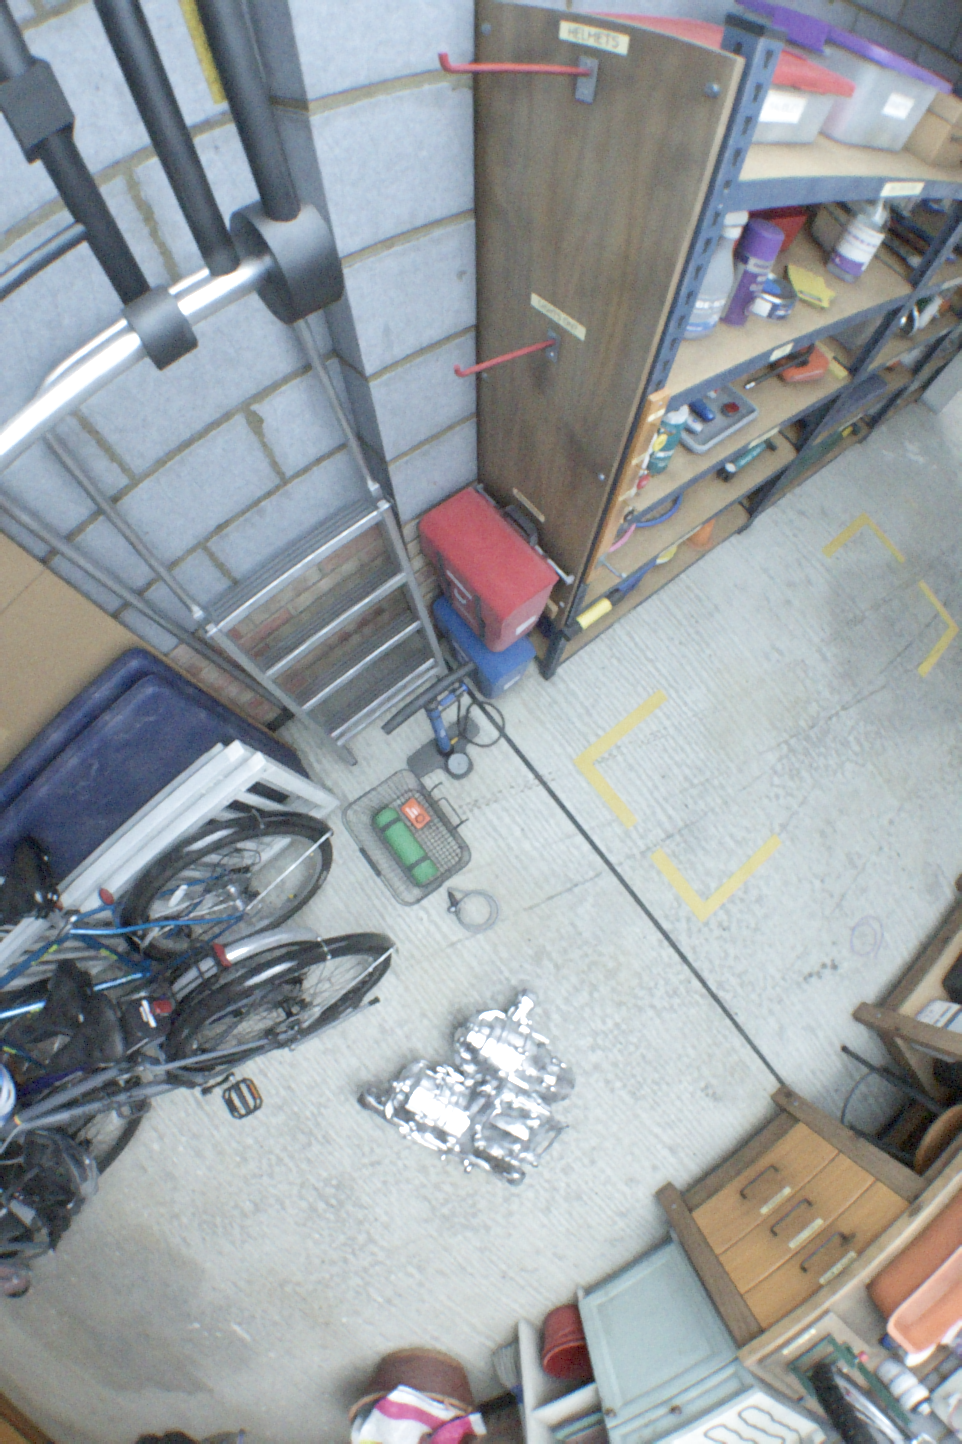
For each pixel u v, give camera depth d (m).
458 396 0.918
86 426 0.574
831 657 1.945
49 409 0.232
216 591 1.089
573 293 0.572
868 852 1.801
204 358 0.620
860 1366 0.574
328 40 0.239
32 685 0.828
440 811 1.656
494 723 1.887
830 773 1.858
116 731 0.946
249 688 1.524
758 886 1.783
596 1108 1.640
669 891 1.782
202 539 0.935
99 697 0.927
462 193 0.515
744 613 1.973
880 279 0.802
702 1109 1.632
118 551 0.805
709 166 0.305
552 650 1.658
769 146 0.364
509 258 0.598
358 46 0.259
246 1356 1.363
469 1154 1.398
